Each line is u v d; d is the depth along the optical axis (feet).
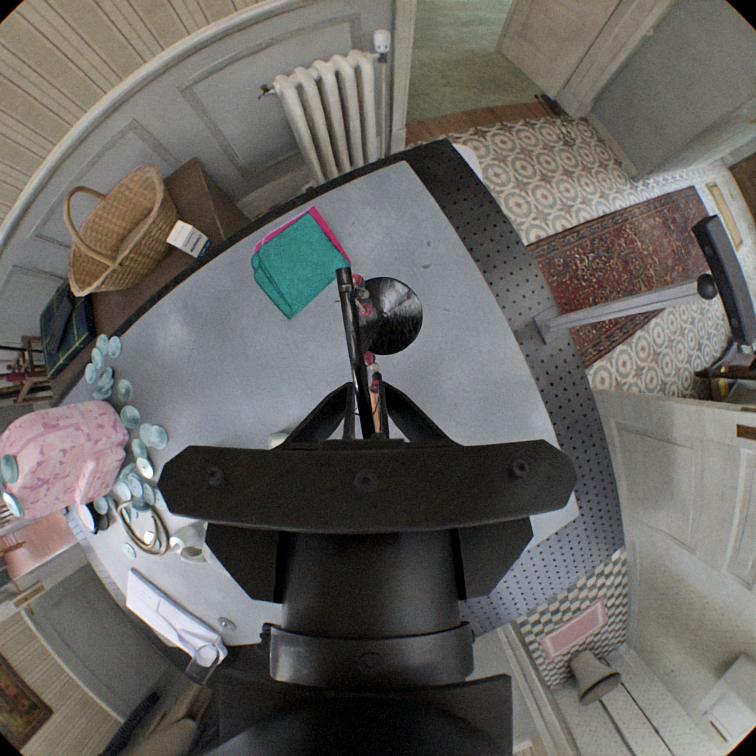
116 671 2.341
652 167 3.212
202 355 1.732
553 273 4.058
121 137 1.487
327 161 3.041
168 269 2.361
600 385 4.125
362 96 2.279
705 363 4.031
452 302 1.691
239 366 1.729
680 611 2.249
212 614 1.814
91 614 2.874
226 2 0.750
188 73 1.313
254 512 0.197
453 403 1.711
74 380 1.771
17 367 2.417
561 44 2.407
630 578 4.101
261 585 0.239
